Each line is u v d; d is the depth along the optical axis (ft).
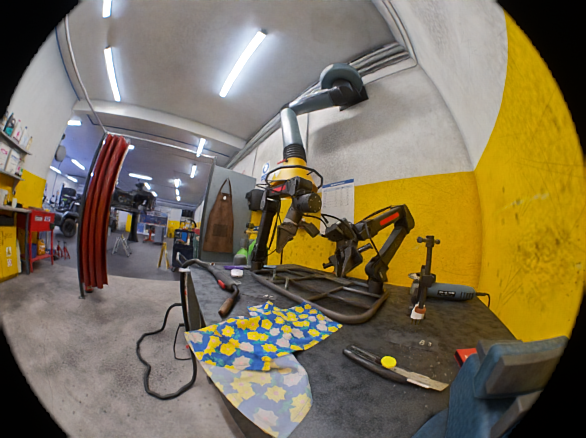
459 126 1.209
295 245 4.528
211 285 1.511
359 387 0.356
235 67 3.822
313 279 2.365
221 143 8.856
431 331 0.602
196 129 7.376
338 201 3.541
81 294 1.623
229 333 0.658
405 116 2.184
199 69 3.656
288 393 0.353
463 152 1.292
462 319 0.552
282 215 5.238
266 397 0.326
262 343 0.649
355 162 3.249
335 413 0.244
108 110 2.959
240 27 2.099
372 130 2.884
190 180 18.689
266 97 5.901
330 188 3.776
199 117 6.965
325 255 3.636
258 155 7.750
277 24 2.110
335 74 2.558
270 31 2.398
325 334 0.825
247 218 7.029
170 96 4.712
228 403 1.110
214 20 1.561
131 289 4.184
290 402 0.308
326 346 0.698
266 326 0.828
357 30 1.897
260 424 0.199
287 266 3.381
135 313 2.928
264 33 2.380
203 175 16.917
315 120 4.524
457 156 1.408
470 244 1.236
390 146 2.544
